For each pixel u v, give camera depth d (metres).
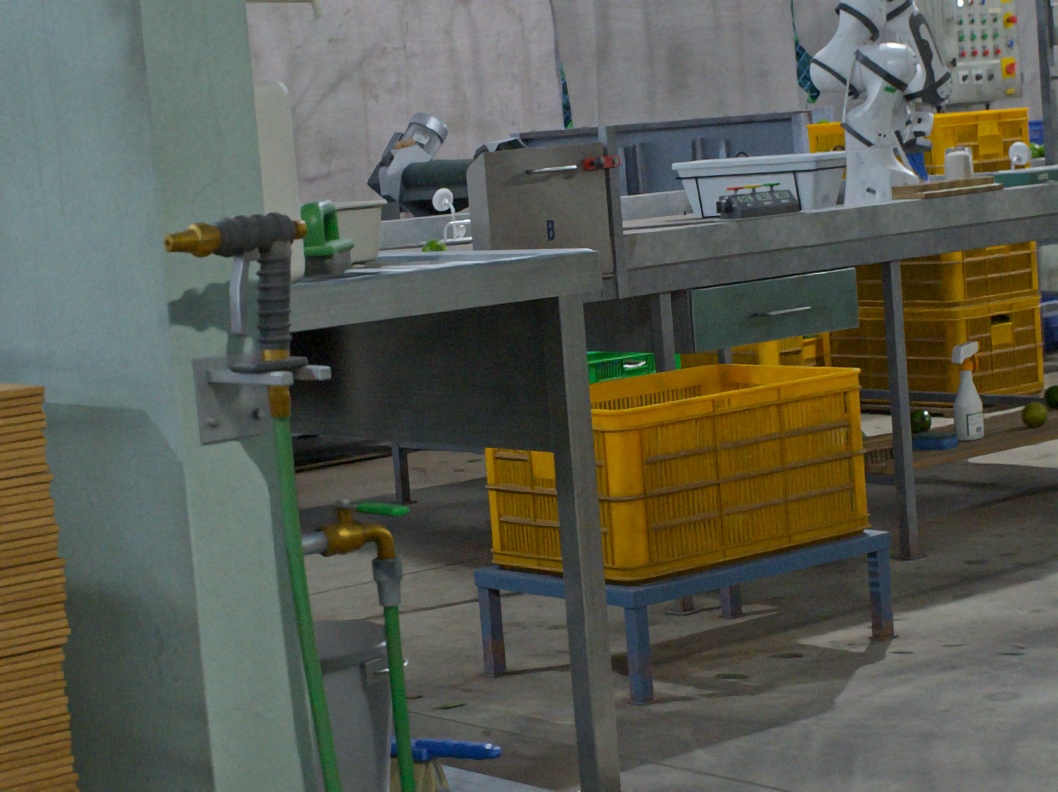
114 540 2.601
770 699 4.424
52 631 2.508
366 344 3.370
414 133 8.992
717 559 4.584
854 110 6.230
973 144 7.984
